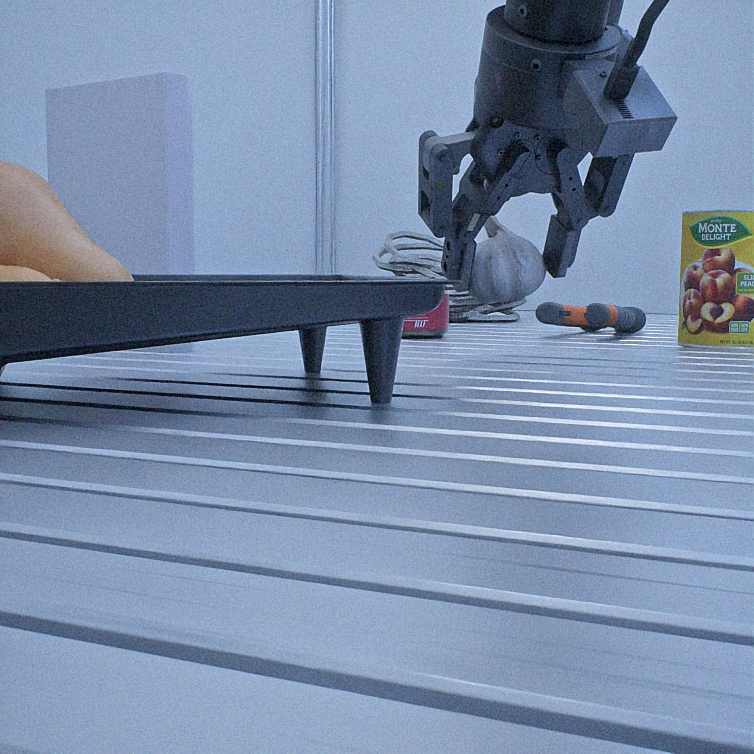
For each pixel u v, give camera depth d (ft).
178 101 2.332
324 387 1.747
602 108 1.700
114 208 2.438
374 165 4.668
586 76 1.743
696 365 2.141
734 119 4.035
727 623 0.618
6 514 0.871
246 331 1.433
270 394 1.653
